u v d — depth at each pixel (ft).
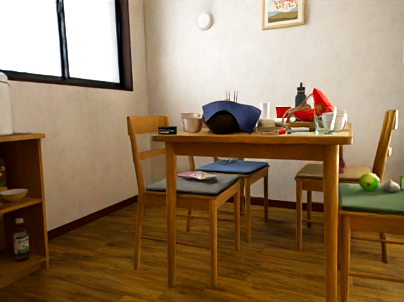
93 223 7.850
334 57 7.875
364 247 6.223
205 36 9.107
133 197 9.489
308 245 6.336
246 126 4.419
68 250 6.344
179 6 9.320
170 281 4.894
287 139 3.835
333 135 3.737
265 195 7.539
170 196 4.742
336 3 7.737
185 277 5.194
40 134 5.295
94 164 8.026
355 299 4.545
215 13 8.922
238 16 8.681
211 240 4.859
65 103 7.179
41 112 6.637
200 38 9.172
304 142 3.763
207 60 9.161
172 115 9.804
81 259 5.937
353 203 4.074
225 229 7.224
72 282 5.142
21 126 6.248
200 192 4.849
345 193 4.561
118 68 9.235
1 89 4.858
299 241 6.129
